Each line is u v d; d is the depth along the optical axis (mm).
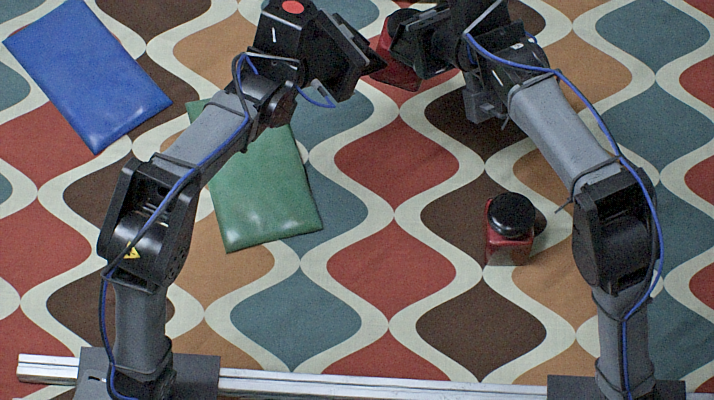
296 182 2220
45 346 2114
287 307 2149
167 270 1707
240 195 2205
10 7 2371
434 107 2302
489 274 2178
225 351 2117
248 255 2184
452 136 2280
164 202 1679
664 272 2184
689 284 2176
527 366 2115
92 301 2147
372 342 2127
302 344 2124
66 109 2268
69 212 2210
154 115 2287
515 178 2250
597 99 2315
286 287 2163
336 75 1990
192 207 1696
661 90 2325
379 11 2379
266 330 2132
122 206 1743
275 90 1863
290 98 1903
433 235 2205
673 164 2266
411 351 2122
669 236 2211
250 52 1889
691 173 2259
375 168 2253
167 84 2312
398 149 2268
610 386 1871
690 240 2208
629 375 1864
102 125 2257
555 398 2055
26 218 2204
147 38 2349
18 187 2227
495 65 1852
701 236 2212
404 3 2387
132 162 1704
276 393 2063
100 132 2253
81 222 2203
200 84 2313
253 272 2172
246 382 2065
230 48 2343
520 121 1824
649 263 1756
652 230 1720
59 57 2308
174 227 1689
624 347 1808
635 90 2323
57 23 2338
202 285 2162
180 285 2161
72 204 2216
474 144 2274
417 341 2129
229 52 2340
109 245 1714
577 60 2346
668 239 2209
